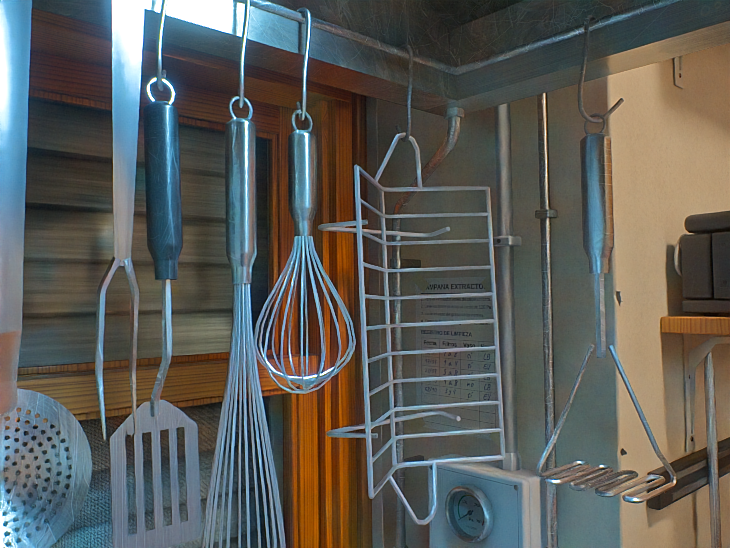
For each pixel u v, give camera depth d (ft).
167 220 1.405
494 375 2.057
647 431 1.670
